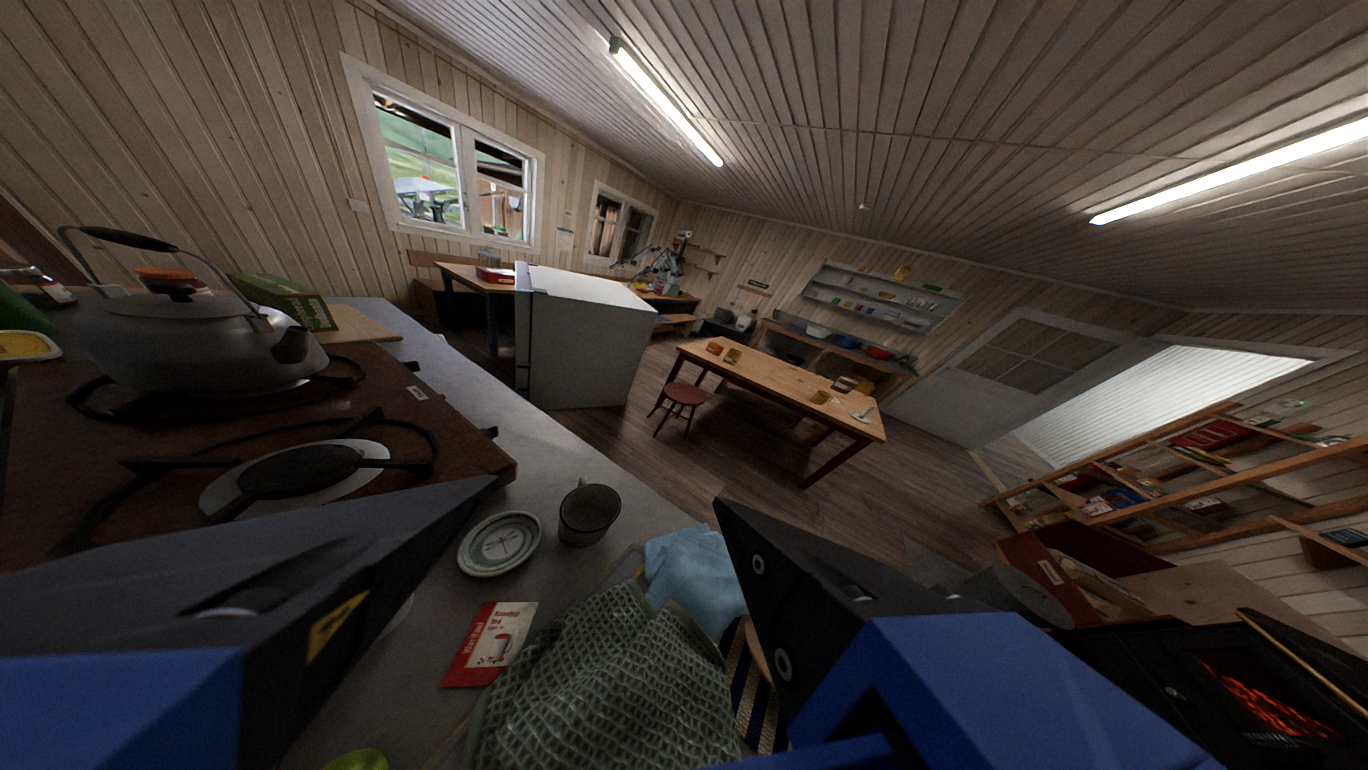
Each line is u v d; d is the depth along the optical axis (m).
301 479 0.298
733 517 0.091
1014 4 0.653
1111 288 2.334
